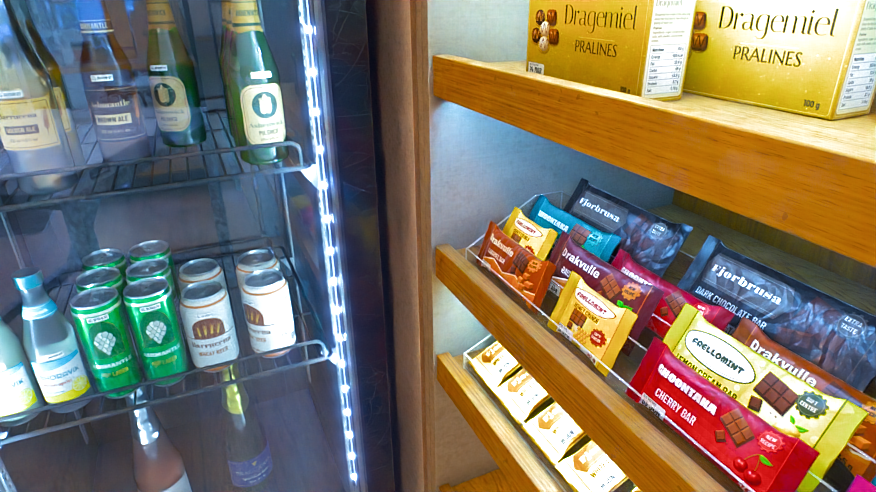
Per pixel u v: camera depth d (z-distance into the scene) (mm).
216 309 737
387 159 744
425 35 573
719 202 285
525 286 548
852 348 371
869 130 310
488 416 628
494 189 676
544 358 479
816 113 337
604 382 433
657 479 370
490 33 596
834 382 350
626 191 772
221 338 755
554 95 398
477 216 681
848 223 228
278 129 681
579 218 613
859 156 220
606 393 421
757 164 261
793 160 245
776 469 328
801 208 245
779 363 379
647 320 456
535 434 595
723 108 368
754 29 363
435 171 632
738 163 271
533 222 607
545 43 465
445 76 556
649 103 323
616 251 557
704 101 391
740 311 439
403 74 634
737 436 346
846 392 343
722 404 359
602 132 358
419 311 742
